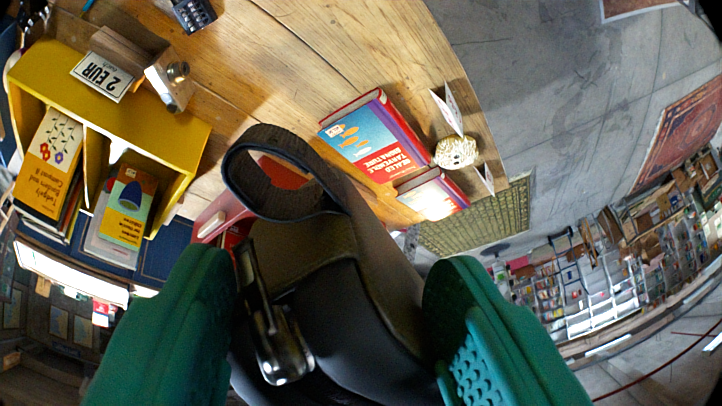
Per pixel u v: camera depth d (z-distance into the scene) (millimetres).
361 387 51
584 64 896
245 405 5740
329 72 339
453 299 61
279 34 274
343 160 521
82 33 147
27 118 146
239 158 74
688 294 1933
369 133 419
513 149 1638
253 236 107
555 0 624
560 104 1210
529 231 3238
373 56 319
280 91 359
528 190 2172
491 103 1274
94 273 1138
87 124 202
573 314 4696
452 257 71
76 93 177
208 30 243
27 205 171
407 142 444
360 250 67
